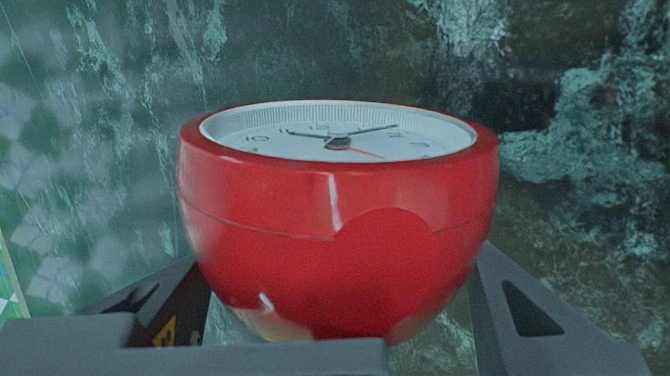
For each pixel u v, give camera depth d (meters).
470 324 0.233
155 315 0.121
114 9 0.346
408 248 0.116
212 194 0.119
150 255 0.426
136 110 0.368
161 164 0.369
